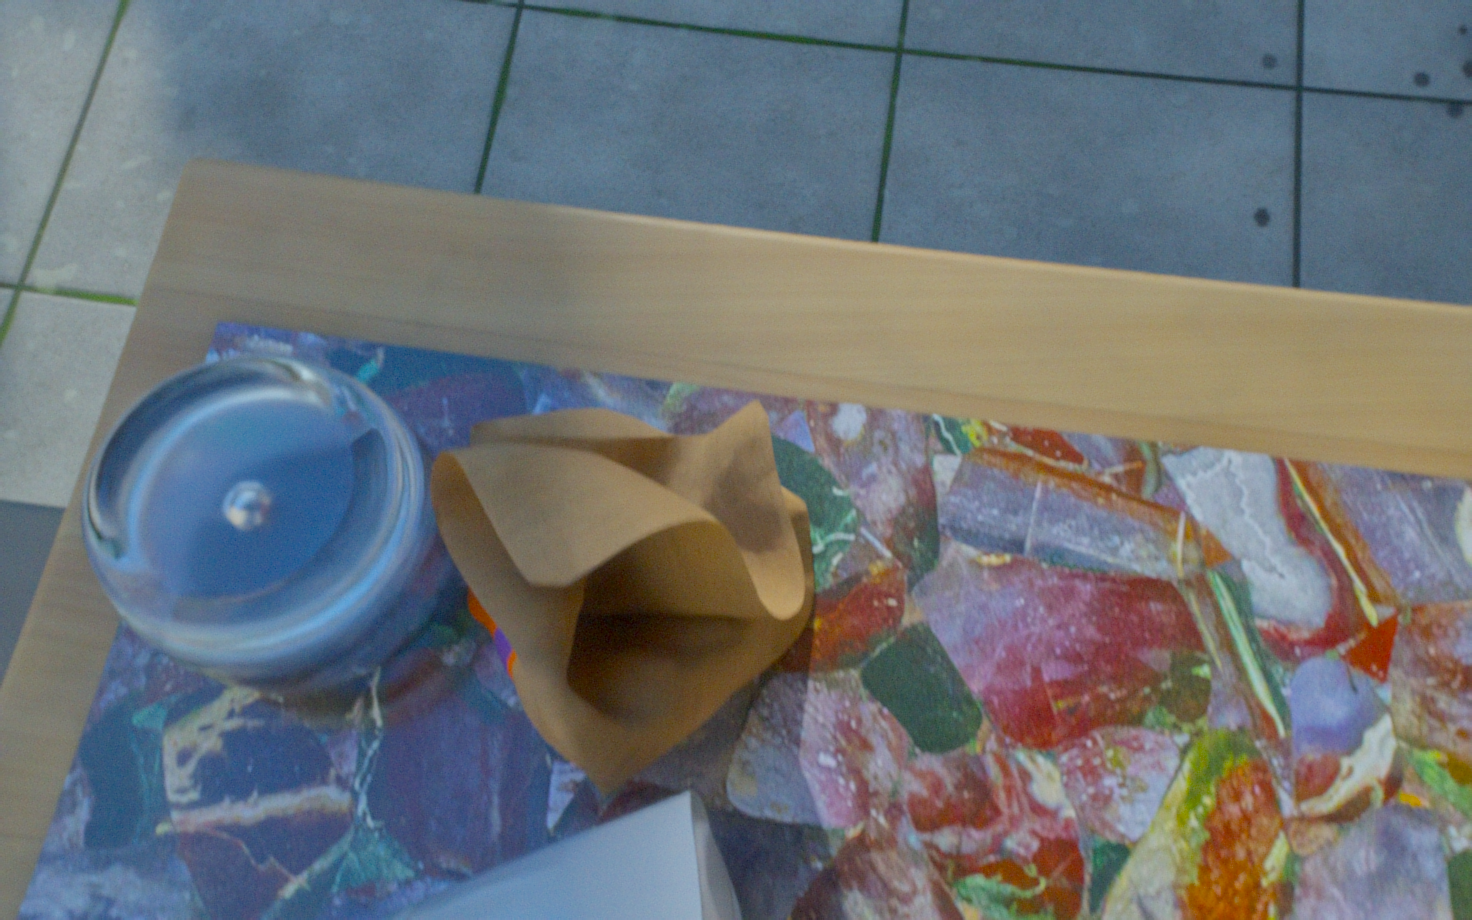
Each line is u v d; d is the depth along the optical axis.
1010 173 1.311
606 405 0.373
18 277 1.274
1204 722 0.340
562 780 0.336
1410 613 0.350
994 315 0.385
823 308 0.386
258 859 0.330
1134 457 0.366
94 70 1.357
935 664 0.346
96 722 0.342
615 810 0.333
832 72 1.355
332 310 0.387
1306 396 0.375
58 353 1.246
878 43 1.367
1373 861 0.328
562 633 0.283
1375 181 1.302
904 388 0.377
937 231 1.288
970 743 0.338
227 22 1.378
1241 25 1.369
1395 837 0.330
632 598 0.329
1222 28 1.368
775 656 0.339
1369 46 1.358
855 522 0.360
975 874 0.327
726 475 0.330
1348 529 0.358
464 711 0.342
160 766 0.338
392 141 1.328
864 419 0.371
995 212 1.295
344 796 0.335
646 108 1.341
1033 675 0.345
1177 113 1.333
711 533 0.285
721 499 0.333
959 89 1.346
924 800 0.333
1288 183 1.303
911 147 1.323
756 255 0.393
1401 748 0.338
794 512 0.356
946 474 0.365
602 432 0.356
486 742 0.339
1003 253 1.279
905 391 0.376
